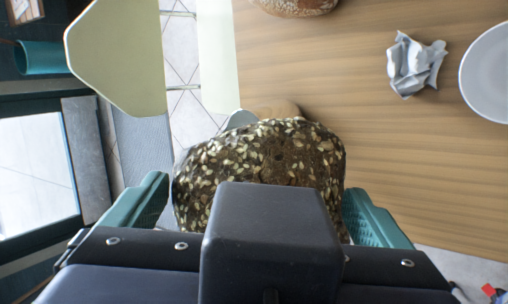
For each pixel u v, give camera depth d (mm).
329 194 201
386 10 455
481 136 418
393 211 505
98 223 139
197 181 188
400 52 437
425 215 478
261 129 201
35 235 2178
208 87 1094
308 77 545
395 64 439
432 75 419
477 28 399
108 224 138
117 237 109
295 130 204
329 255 75
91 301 83
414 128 464
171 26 1806
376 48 472
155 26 993
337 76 515
